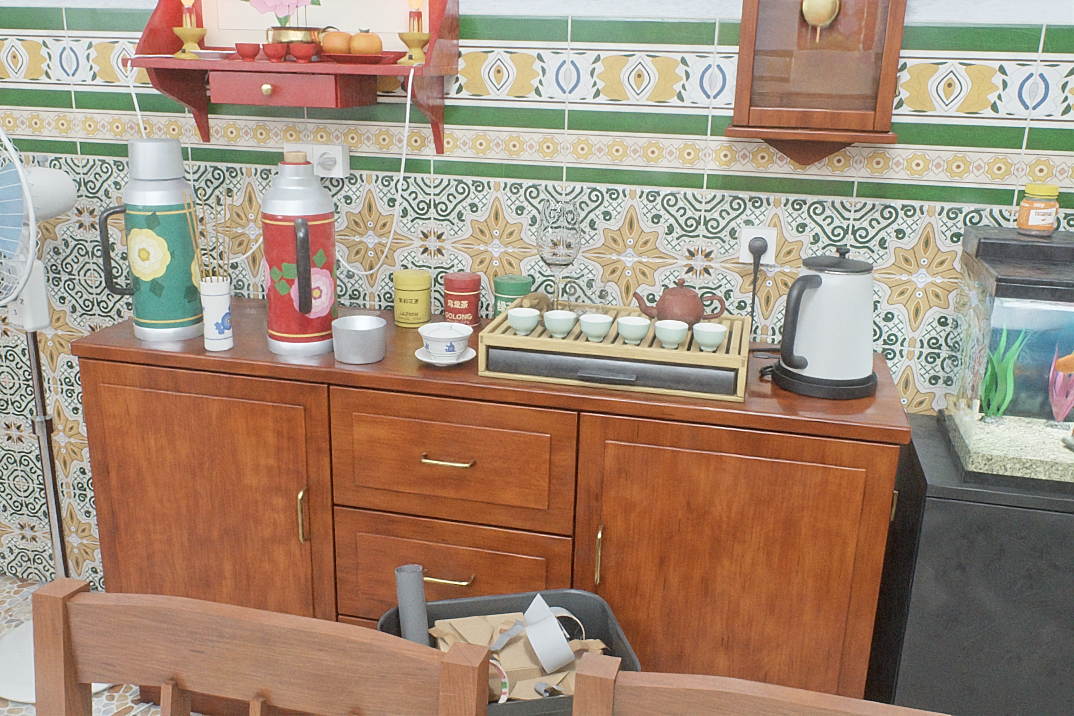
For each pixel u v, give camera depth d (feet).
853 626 5.410
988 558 5.356
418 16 6.160
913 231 6.091
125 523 6.389
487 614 5.477
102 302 7.638
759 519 5.350
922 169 5.979
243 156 7.011
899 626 5.762
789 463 5.221
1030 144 5.802
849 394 5.405
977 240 5.506
